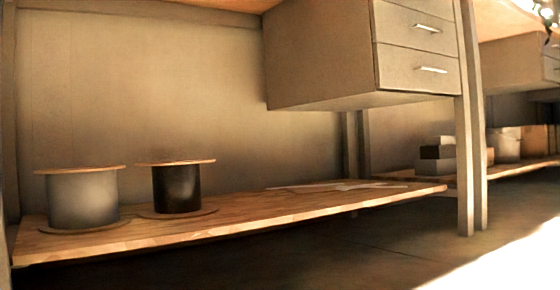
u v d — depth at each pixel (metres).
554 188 2.028
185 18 1.298
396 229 1.425
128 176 1.248
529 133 2.292
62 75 1.135
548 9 3.769
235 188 1.465
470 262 0.971
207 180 1.403
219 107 1.436
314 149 1.679
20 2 1.009
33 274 1.028
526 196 1.866
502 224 1.340
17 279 0.978
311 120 1.673
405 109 2.033
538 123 3.131
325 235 1.415
